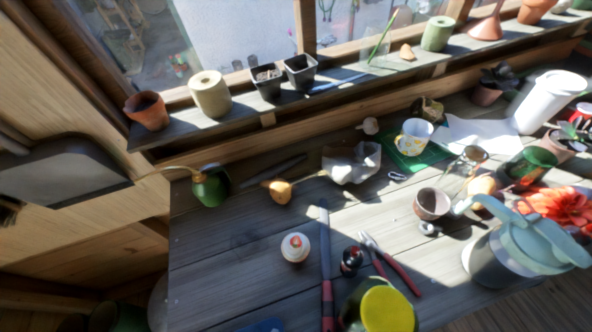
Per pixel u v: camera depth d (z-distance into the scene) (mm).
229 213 645
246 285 529
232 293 522
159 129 553
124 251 1117
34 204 638
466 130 709
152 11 4383
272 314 490
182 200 686
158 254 1246
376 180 663
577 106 689
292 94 597
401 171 673
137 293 1379
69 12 429
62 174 541
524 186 577
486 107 795
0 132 451
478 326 1132
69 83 449
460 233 552
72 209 697
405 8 2220
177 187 717
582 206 481
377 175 673
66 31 424
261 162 745
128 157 621
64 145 502
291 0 2090
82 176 568
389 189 641
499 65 723
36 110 466
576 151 581
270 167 706
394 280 506
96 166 556
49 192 576
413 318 270
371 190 645
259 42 2278
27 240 735
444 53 642
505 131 723
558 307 1145
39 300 1013
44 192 571
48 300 1048
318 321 475
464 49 645
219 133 761
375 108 780
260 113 572
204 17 1978
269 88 560
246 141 706
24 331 983
